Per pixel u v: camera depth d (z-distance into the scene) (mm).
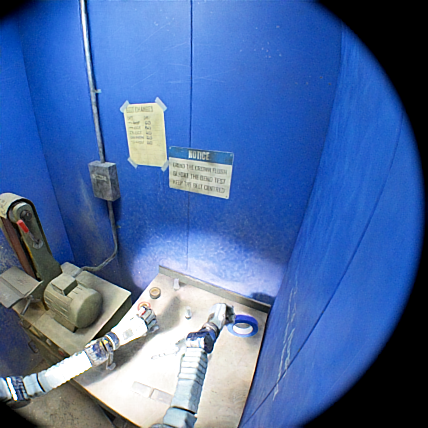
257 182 775
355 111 331
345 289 232
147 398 701
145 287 1410
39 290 1013
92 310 1001
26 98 1123
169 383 746
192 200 941
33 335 1179
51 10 840
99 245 1450
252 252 912
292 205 750
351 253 243
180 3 626
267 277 930
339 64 514
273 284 931
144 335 833
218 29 617
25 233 910
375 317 148
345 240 276
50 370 636
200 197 915
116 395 707
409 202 138
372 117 246
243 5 555
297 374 301
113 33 772
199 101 746
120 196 1139
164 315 1002
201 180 874
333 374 184
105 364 806
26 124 1162
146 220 1131
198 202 931
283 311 638
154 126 870
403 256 132
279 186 744
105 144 1036
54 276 1095
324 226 414
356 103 328
